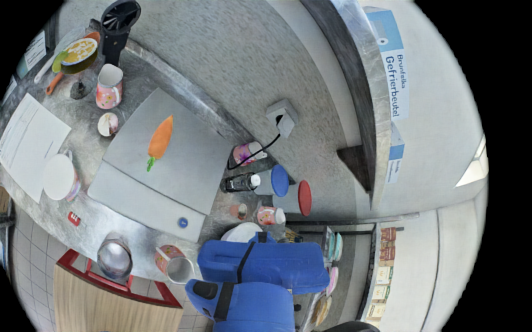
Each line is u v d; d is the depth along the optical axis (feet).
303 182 2.140
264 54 0.964
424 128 0.636
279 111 1.348
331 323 2.498
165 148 0.924
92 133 0.746
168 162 1.029
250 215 1.954
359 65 0.349
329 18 0.278
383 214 2.896
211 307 0.372
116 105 0.890
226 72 1.224
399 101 0.435
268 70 1.106
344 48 0.402
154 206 0.954
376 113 0.451
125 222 0.915
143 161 0.889
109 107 0.831
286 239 2.042
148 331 0.659
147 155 0.913
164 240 1.130
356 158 1.441
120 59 0.835
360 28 0.175
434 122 0.452
